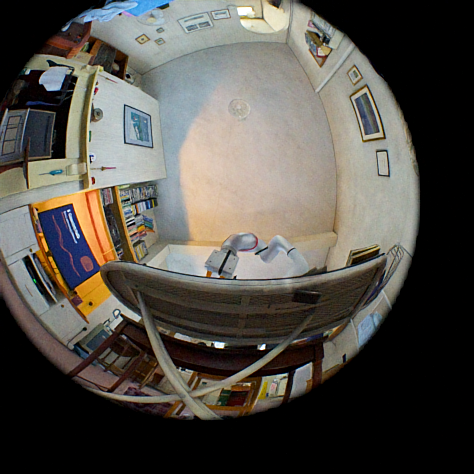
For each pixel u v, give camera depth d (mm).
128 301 510
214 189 2243
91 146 1045
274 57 1320
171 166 2403
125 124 1475
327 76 735
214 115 1986
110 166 1307
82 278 782
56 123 810
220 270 494
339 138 1186
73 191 878
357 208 987
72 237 868
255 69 1542
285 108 1590
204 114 2030
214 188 2240
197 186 2324
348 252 1095
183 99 2072
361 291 149
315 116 1427
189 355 311
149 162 1993
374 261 120
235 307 303
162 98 2183
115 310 1307
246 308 291
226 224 2295
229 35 1207
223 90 1832
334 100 935
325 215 1690
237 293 263
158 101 2190
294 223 1915
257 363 136
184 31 1087
